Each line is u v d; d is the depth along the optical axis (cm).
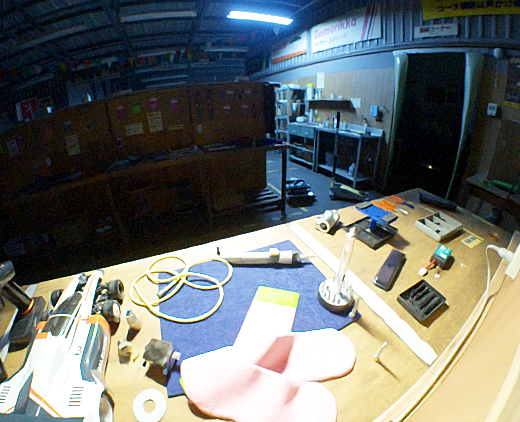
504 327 13.2
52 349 22.8
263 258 54.5
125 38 361.7
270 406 24.8
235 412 25.1
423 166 387.6
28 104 234.6
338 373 29.3
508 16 67.7
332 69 323.4
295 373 30.3
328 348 33.7
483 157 148.0
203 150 205.1
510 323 12.1
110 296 42.4
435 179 353.5
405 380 26.1
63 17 236.4
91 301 37.4
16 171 158.8
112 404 24.4
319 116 396.8
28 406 14.2
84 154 190.8
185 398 27.2
